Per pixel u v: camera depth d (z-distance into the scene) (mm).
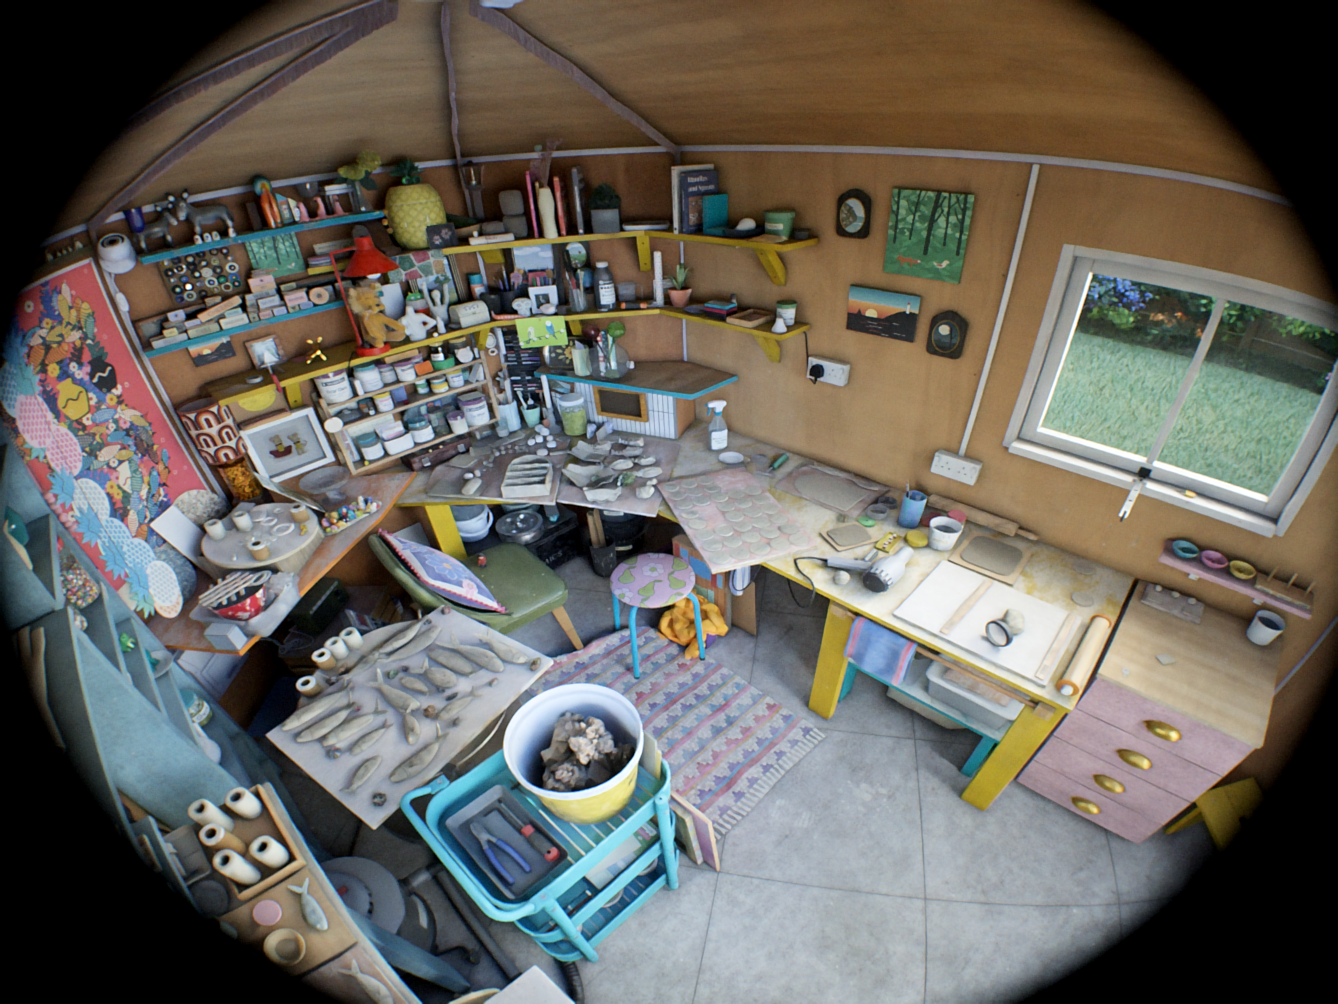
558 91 1464
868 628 1681
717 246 2187
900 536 1919
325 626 2188
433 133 1706
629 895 1511
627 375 2475
